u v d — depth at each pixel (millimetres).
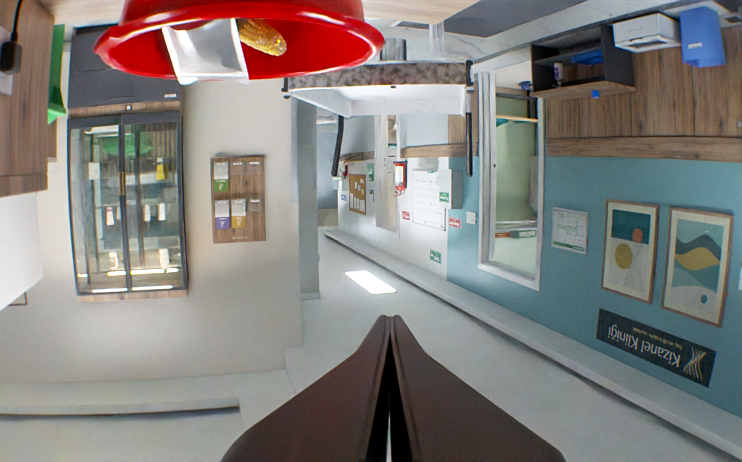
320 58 758
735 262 2360
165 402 3119
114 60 563
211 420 3201
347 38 703
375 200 8640
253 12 440
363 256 8641
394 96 2342
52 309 3136
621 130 3250
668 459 2213
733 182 2340
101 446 2676
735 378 2324
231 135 3422
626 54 2981
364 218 9342
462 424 72
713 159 2461
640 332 3173
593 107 3511
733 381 2337
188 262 3452
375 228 8725
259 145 3500
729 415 2308
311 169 5708
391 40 1903
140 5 464
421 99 2419
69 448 2576
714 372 2496
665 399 2680
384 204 8649
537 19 2978
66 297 3166
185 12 425
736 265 2353
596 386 3282
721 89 2323
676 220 2805
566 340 3930
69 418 2957
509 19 3044
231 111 3395
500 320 4560
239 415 3304
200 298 3518
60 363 3200
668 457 2232
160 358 3472
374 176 8660
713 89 2385
